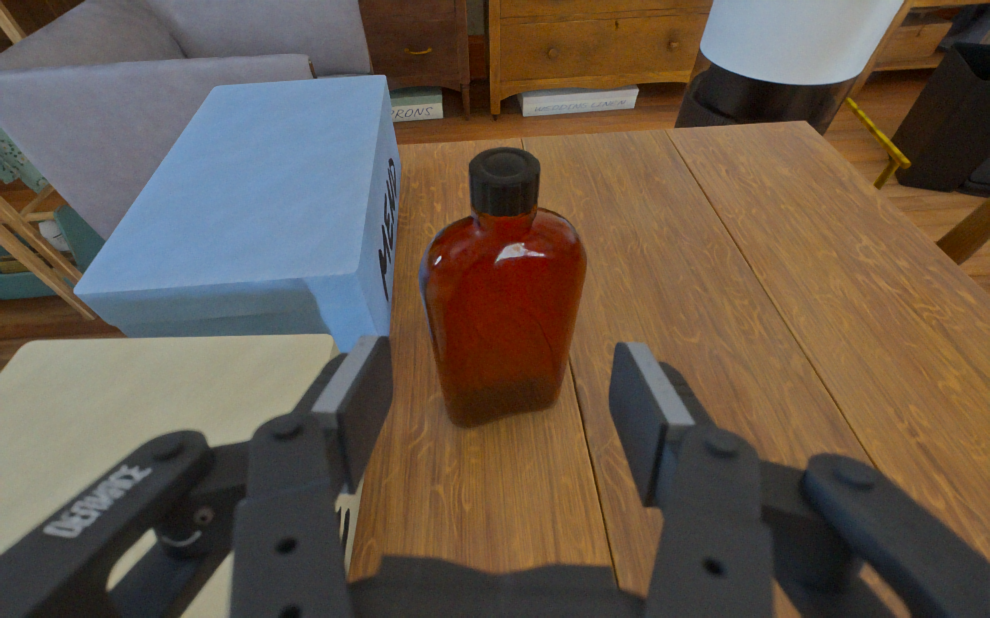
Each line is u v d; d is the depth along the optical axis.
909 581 0.056
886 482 0.070
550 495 0.309
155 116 0.943
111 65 0.886
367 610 0.052
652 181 0.538
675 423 0.085
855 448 0.323
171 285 0.291
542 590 0.055
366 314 0.331
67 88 0.894
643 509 0.301
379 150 0.411
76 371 0.249
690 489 0.069
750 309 0.408
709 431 0.081
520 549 0.288
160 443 0.075
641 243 0.469
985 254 1.475
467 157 0.585
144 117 0.943
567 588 0.056
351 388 0.095
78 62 1.021
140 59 1.147
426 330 0.405
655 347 0.385
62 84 0.889
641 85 2.335
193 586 0.076
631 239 0.474
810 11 0.578
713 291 0.423
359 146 0.393
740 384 0.359
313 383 0.105
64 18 1.080
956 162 1.596
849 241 0.461
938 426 0.332
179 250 0.312
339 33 1.379
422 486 0.316
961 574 0.056
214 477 0.077
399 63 1.931
